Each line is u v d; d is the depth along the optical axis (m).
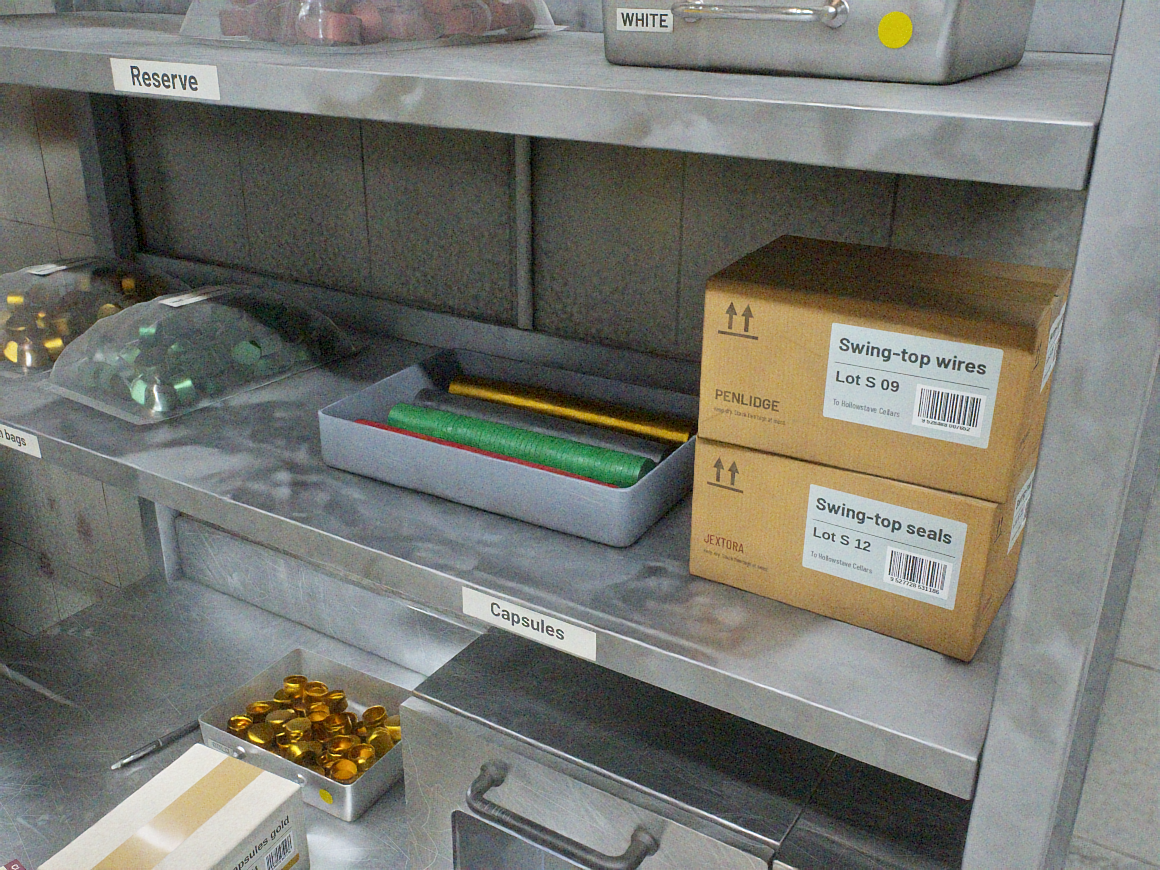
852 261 0.728
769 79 0.631
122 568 1.807
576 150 1.089
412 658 1.446
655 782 0.835
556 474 0.824
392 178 1.226
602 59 0.748
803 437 0.696
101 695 1.404
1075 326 0.504
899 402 0.656
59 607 1.965
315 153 1.275
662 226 1.066
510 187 1.146
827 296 0.658
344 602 1.483
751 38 0.649
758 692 0.672
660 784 0.833
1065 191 0.867
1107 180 0.477
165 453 0.976
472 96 0.638
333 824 1.198
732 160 1.006
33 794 1.239
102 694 1.406
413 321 1.249
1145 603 0.941
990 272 0.705
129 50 0.804
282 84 0.713
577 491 0.818
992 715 0.593
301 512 0.874
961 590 0.675
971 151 0.503
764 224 1.010
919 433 0.657
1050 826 0.612
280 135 1.295
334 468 0.949
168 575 1.650
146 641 1.515
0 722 1.354
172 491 0.933
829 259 0.732
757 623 0.731
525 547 0.823
